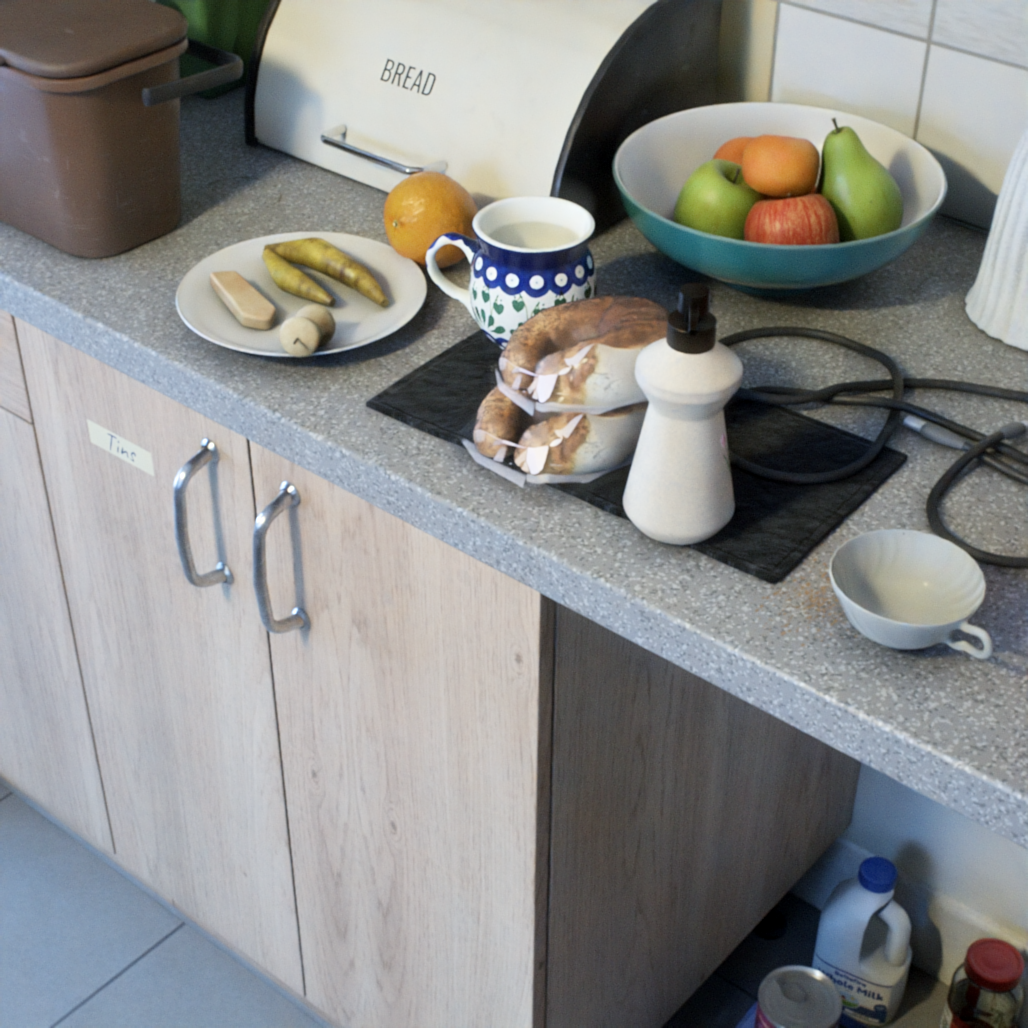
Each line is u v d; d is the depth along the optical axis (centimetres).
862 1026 168.1
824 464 122.7
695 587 112.1
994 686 104.7
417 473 122.2
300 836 162.7
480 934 149.4
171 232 151.2
